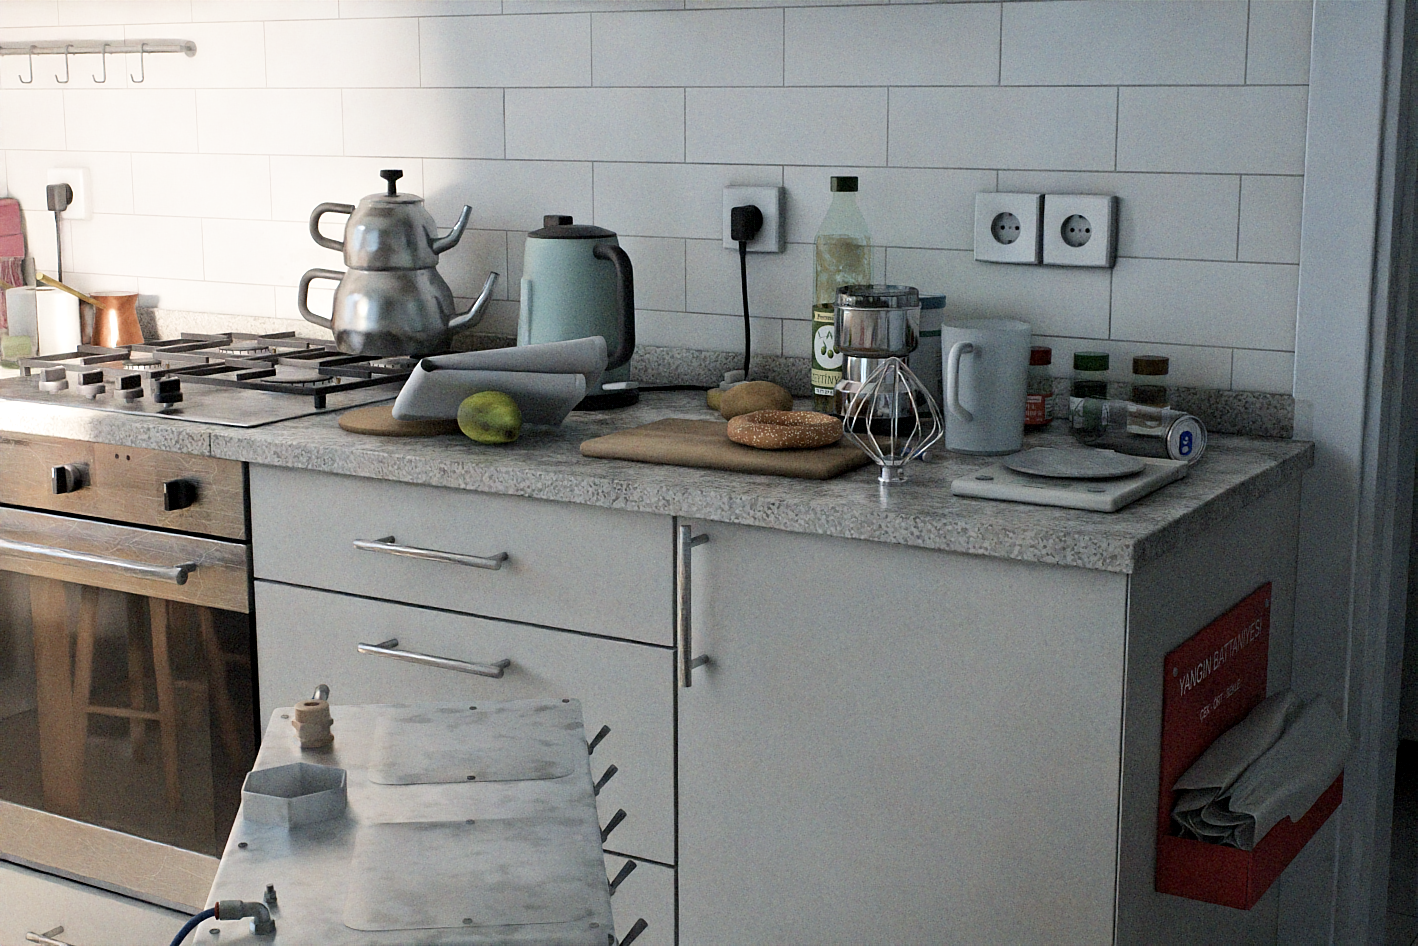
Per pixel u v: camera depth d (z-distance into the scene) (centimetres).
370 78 292.9
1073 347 242.5
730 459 210.6
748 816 207.6
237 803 246.5
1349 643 230.1
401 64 289.5
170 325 321.5
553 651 217.6
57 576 257.3
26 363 276.9
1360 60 219.2
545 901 116.0
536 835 126.3
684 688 209.2
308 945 110.2
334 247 280.2
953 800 194.6
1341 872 236.1
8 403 257.7
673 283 271.1
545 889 117.8
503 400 224.8
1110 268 238.5
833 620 198.5
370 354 274.5
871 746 198.5
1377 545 230.2
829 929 204.5
